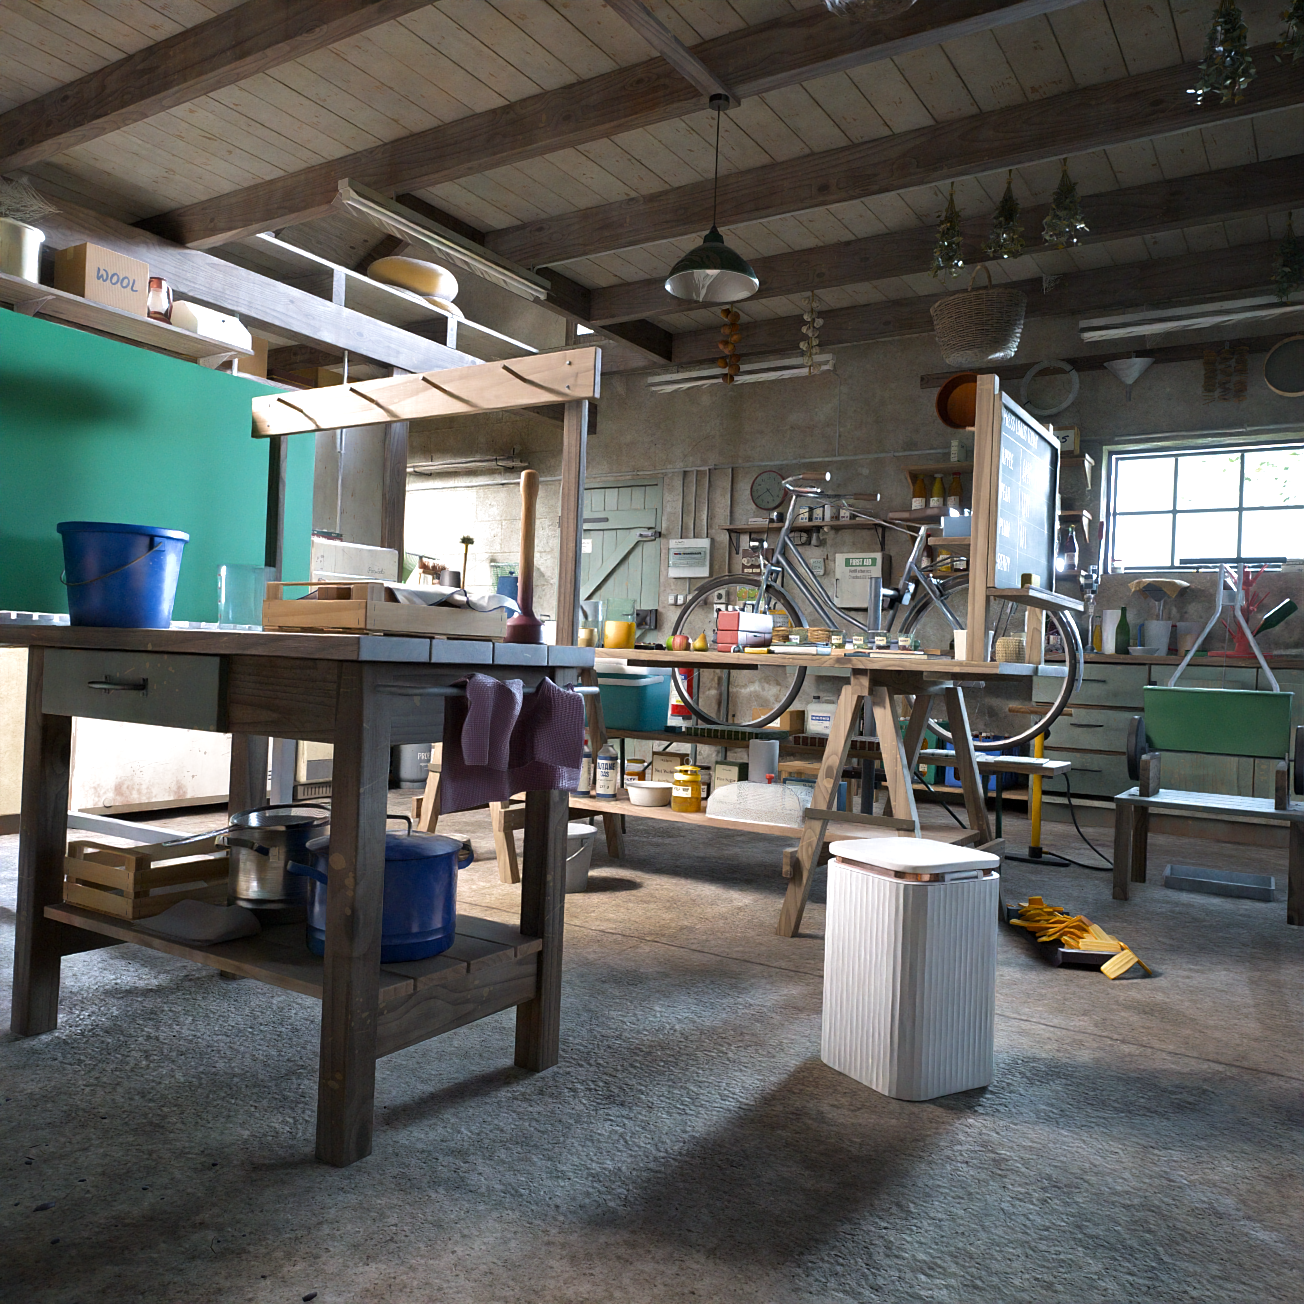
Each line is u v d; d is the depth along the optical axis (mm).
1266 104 3415
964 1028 1880
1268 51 3390
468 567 8384
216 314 4964
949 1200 1496
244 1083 1795
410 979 1625
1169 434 5697
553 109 3822
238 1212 1390
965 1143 1678
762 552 6977
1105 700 5254
